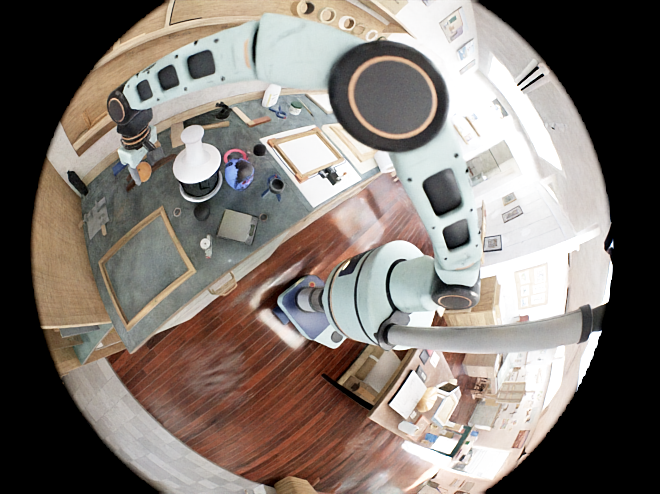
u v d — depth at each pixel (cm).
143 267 40.3
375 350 133.3
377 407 72.5
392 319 44.2
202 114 61.1
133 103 8.8
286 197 69.9
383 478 110.3
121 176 38.7
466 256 23.1
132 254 38.8
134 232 39.7
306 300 106.2
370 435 133.8
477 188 364.3
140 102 9.5
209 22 15.7
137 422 42.1
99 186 31.7
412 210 253.1
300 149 78.7
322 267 165.0
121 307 32.2
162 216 46.4
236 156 64.6
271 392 115.7
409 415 78.8
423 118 10.4
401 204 243.4
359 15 38.1
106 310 28.2
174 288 43.3
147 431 43.4
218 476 52.1
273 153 71.8
